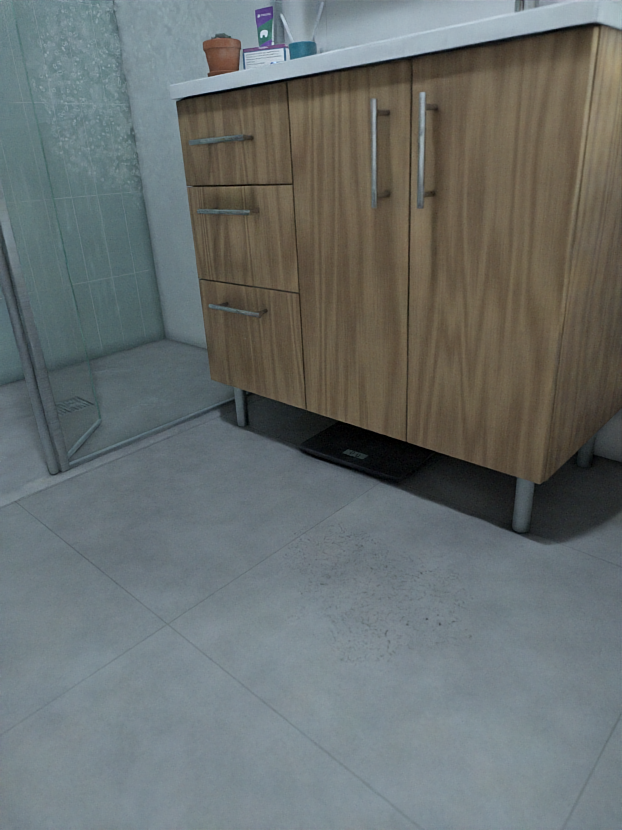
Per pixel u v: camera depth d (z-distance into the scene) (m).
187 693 0.832
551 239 0.876
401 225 1.044
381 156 1.026
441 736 0.750
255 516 1.237
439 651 0.877
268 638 0.919
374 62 0.972
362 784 0.698
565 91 0.800
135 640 0.931
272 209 1.245
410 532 1.156
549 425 0.987
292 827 0.658
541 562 1.052
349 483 1.341
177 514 1.261
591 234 0.915
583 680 0.816
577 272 0.910
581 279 0.930
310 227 1.190
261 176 1.236
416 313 1.083
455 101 0.907
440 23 1.321
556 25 0.772
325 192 1.135
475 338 1.016
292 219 1.216
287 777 0.711
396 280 1.089
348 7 1.461
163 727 0.784
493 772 0.703
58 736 0.780
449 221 0.979
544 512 1.194
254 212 1.265
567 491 1.262
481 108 0.884
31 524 1.255
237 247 1.360
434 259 1.021
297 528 1.189
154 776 0.721
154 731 0.779
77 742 0.770
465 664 0.853
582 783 0.685
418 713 0.782
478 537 1.129
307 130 1.116
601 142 0.857
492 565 1.051
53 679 0.868
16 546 1.184
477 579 1.019
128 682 0.855
